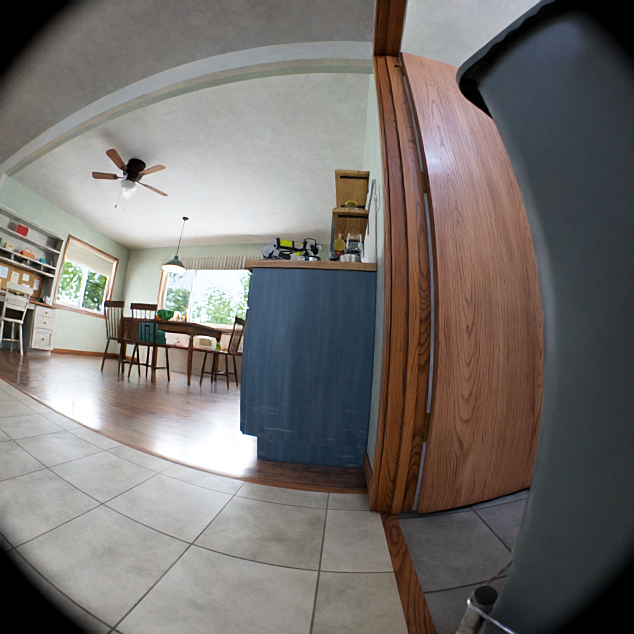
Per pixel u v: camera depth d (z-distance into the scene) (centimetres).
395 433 73.2
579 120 13.5
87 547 27.8
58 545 23.5
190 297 495.9
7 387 91.8
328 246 485.6
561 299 17.9
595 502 10.6
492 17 78.3
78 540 28.2
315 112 192.4
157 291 492.7
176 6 79.2
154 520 47.7
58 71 88.6
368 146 180.8
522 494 64.5
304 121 203.8
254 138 225.0
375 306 120.1
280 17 101.3
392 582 36.6
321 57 116.8
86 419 101.4
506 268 78.5
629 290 11.6
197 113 182.9
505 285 77.4
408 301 79.5
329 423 112.7
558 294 18.3
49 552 20.4
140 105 134.8
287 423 113.6
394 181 86.7
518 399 71.6
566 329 17.3
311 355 118.1
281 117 198.4
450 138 86.5
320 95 172.9
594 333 14.5
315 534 56.4
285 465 106.5
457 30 96.1
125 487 58.1
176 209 357.7
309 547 50.2
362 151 241.2
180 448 104.4
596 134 12.3
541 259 20.4
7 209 180.0
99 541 31.4
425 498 65.0
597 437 12.5
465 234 79.1
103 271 435.6
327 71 126.9
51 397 111.4
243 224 417.1
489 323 74.8
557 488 14.4
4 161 149.2
